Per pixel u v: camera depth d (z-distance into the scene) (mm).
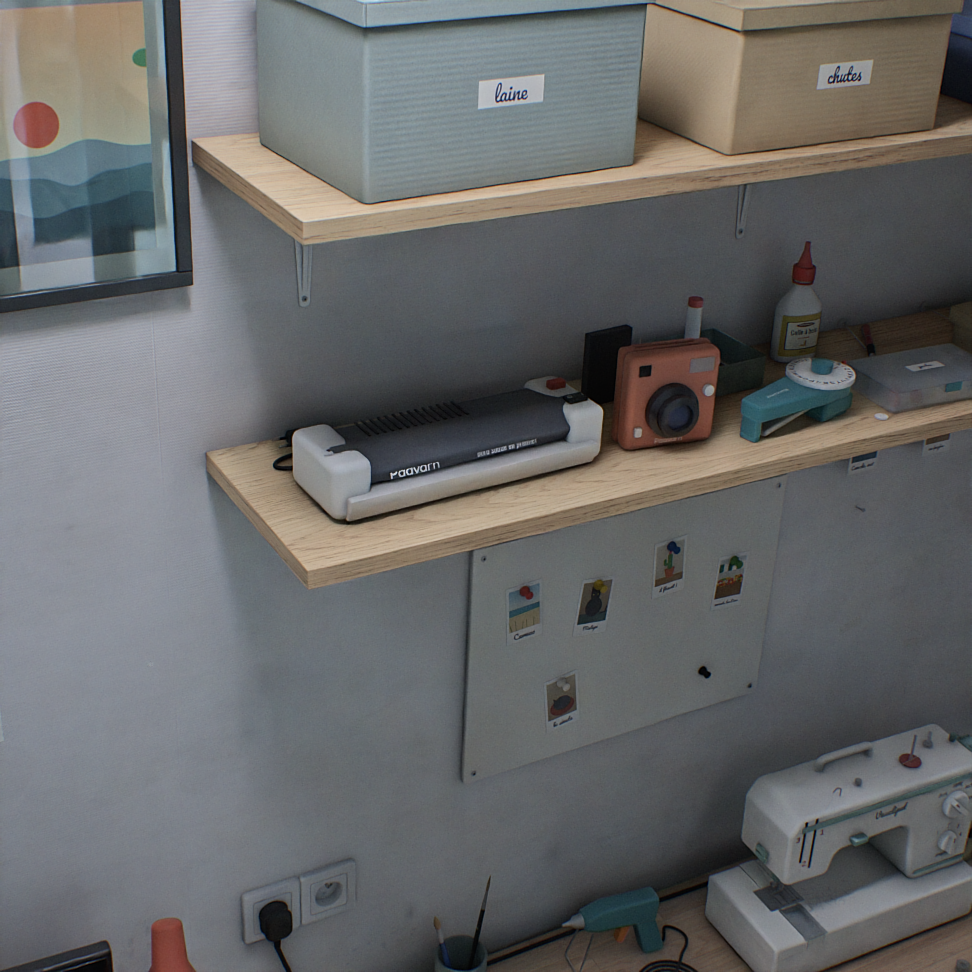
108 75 1456
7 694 1703
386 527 1559
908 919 2293
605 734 2193
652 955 2276
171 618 1765
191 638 1790
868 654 2428
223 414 1686
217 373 1661
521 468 1636
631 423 1712
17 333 1534
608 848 2319
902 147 1622
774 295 2007
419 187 1385
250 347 1667
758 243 1956
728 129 1536
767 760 2417
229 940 2022
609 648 2122
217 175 1486
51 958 1689
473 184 1415
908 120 1644
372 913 2131
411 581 1914
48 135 1452
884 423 1822
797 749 2443
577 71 1424
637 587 2099
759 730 2376
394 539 1538
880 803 2189
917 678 2519
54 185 1475
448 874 2172
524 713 2095
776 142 1569
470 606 1969
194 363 1643
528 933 2313
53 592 1677
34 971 1672
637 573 2087
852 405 1865
